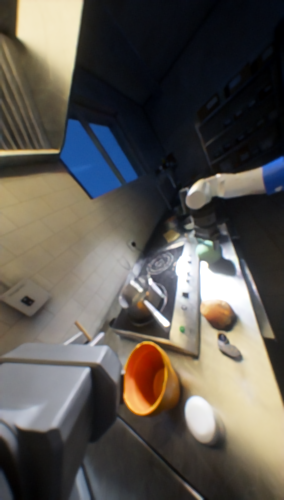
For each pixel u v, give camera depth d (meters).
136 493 0.263
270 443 0.221
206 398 0.303
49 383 0.081
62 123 0.612
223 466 0.230
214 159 2.674
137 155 1.915
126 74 1.727
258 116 2.175
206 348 0.377
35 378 0.085
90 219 0.849
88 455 0.354
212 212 0.450
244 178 0.346
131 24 1.281
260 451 0.220
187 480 0.253
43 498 0.053
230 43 1.860
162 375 0.383
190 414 0.261
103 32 1.035
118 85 1.790
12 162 0.572
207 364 0.349
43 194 0.665
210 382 0.319
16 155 0.556
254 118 2.203
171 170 3.041
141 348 0.383
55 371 0.091
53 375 0.088
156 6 1.295
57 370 0.092
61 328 0.565
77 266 0.696
